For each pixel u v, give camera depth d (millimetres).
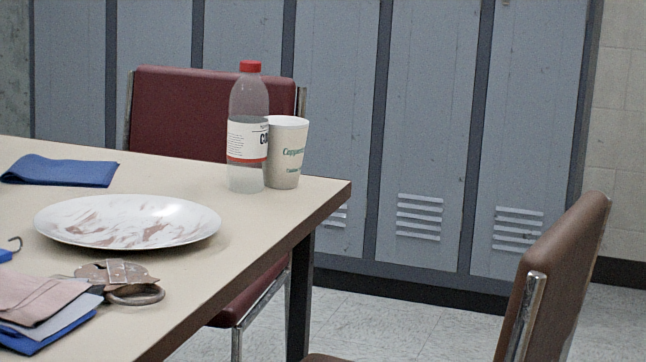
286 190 1825
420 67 3253
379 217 3397
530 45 3145
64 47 3583
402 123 3308
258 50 3389
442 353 3064
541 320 1319
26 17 3923
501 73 3187
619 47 3522
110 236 1519
